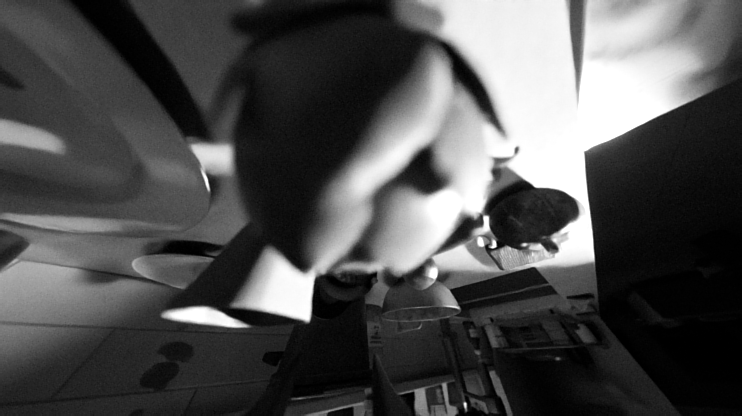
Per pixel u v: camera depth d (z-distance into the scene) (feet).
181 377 0.864
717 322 13.964
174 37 0.252
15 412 0.593
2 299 0.677
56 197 0.425
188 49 0.263
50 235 0.620
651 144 3.632
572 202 0.414
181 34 0.250
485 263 0.959
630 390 3.410
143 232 0.512
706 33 0.460
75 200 0.435
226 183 0.466
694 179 4.471
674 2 0.416
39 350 0.674
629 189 4.689
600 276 10.706
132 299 0.890
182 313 0.291
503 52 0.278
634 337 16.429
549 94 0.327
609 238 6.815
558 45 0.273
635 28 0.450
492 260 0.930
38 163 0.377
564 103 0.339
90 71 0.232
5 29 0.224
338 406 1.225
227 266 0.283
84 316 0.777
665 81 0.546
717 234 6.588
